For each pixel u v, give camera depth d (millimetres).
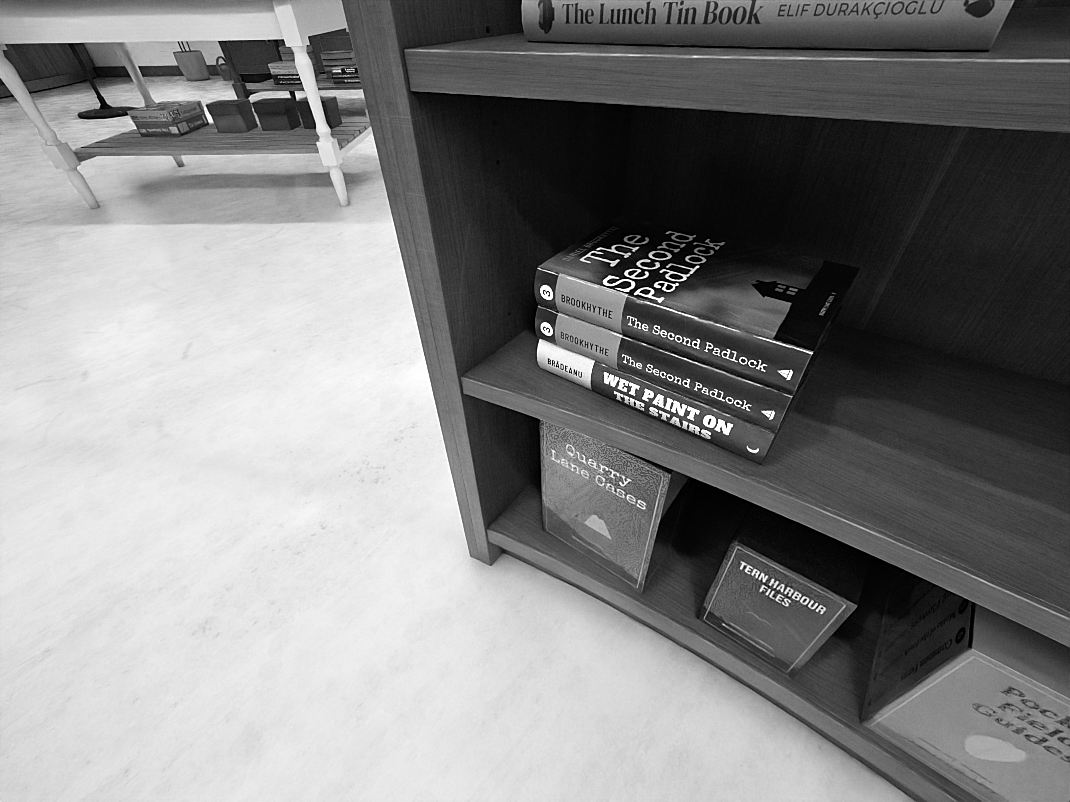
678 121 563
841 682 549
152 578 790
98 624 736
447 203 413
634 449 455
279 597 757
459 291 467
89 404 1135
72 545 844
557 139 497
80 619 743
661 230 499
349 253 1742
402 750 601
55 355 1295
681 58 257
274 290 1542
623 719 617
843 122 473
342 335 1328
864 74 223
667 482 478
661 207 632
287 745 609
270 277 1613
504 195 466
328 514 873
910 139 450
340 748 605
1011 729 403
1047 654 380
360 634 709
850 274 413
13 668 694
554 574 759
